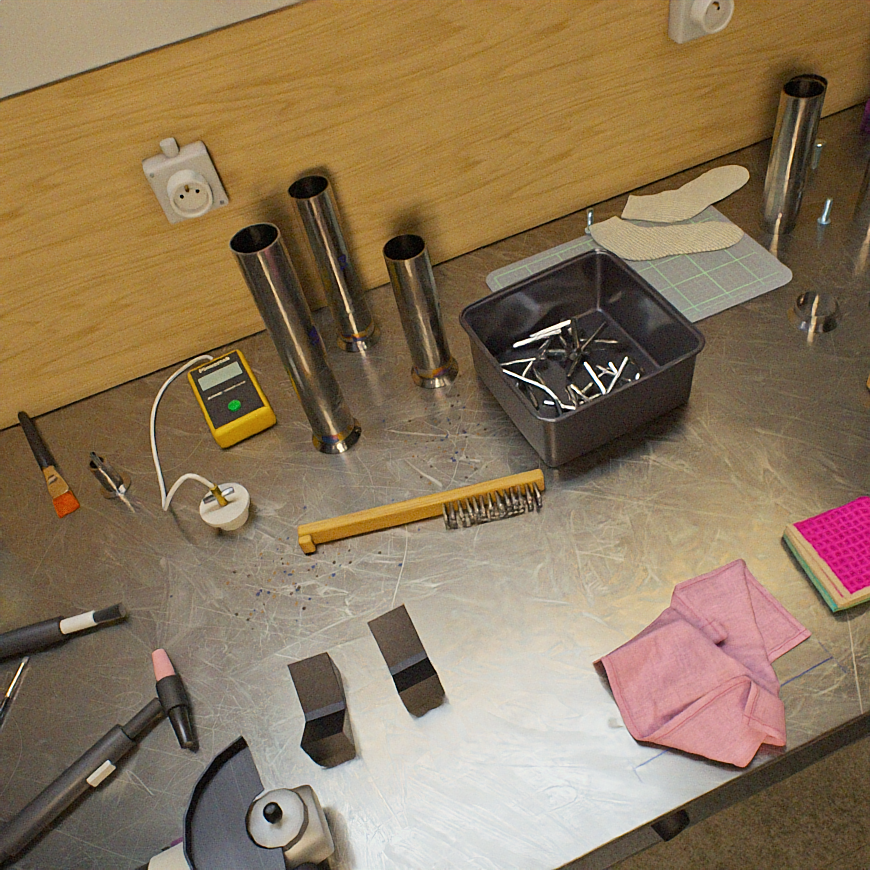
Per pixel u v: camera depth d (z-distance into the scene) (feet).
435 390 3.278
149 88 2.794
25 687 2.670
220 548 2.922
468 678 2.447
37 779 2.453
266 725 2.450
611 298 3.292
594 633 2.478
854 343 3.086
